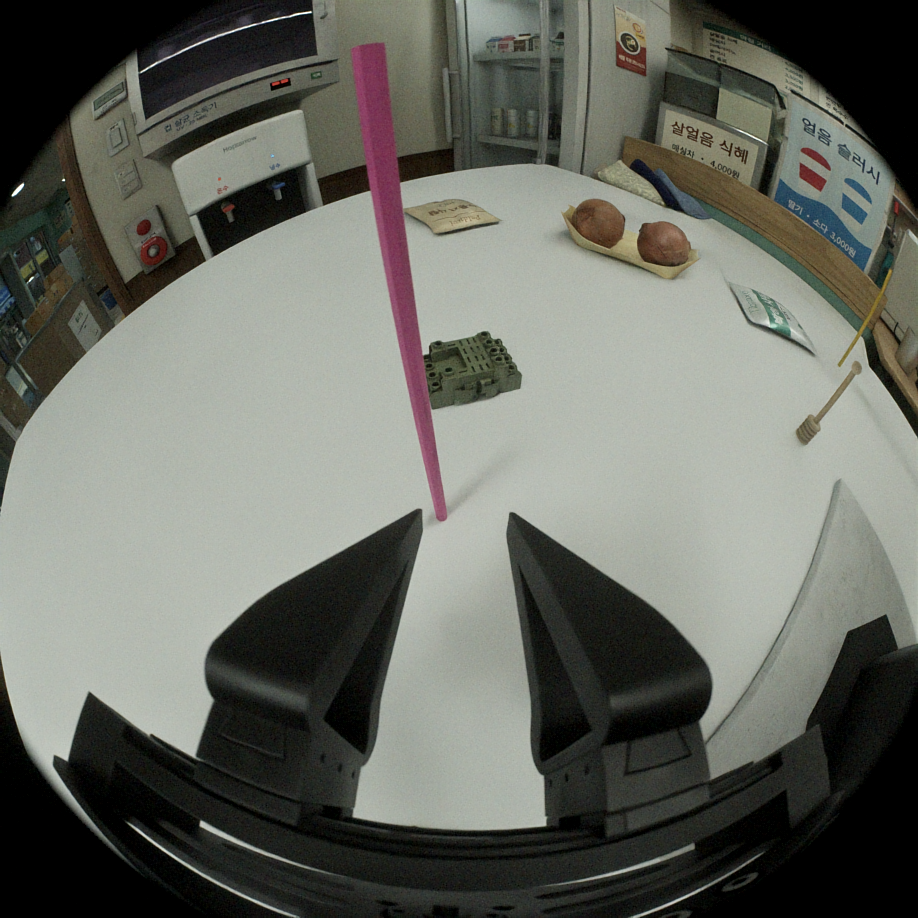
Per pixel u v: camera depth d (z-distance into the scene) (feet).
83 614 0.522
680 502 0.683
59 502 0.724
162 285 2.498
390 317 1.050
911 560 0.415
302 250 1.447
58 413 1.030
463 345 0.839
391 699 0.511
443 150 3.355
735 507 0.664
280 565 0.645
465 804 0.396
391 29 1.525
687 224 1.730
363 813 0.379
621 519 0.673
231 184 1.601
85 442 0.876
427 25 1.605
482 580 0.625
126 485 0.758
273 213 2.298
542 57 1.446
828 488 0.657
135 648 0.508
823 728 0.260
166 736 0.401
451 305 1.070
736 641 0.503
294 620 0.171
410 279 0.270
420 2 1.218
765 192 1.929
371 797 0.401
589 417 0.813
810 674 0.376
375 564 0.246
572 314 1.036
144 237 1.917
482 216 1.443
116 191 1.333
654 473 0.725
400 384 0.889
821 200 1.158
